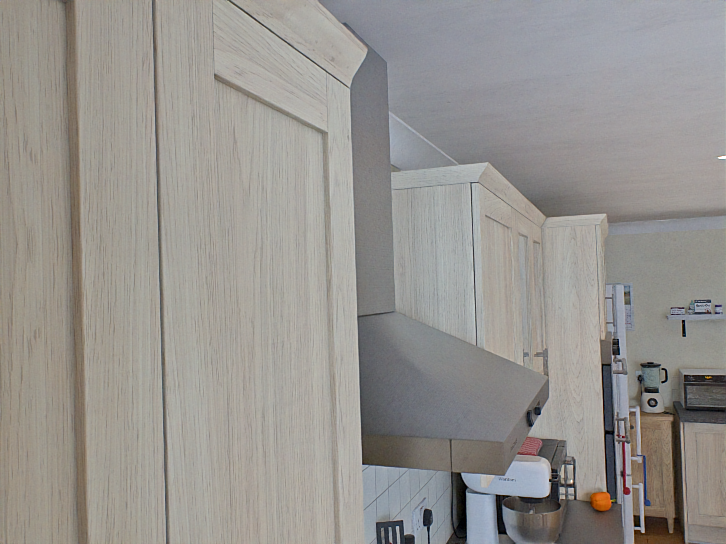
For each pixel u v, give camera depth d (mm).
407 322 1252
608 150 2274
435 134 1952
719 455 4366
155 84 452
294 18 632
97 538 383
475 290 1536
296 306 651
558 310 2820
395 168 1995
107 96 405
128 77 423
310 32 667
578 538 2365
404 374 958
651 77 1473
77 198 382
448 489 2422
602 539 2349
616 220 4881
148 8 445
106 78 405
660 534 4639
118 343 405
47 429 362
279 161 629
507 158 2357
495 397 1007
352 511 745
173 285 458
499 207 1808
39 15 368
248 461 556
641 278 5081
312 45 683
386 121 1294
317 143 713
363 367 994
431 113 1715
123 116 417
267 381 591
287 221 640
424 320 1581
